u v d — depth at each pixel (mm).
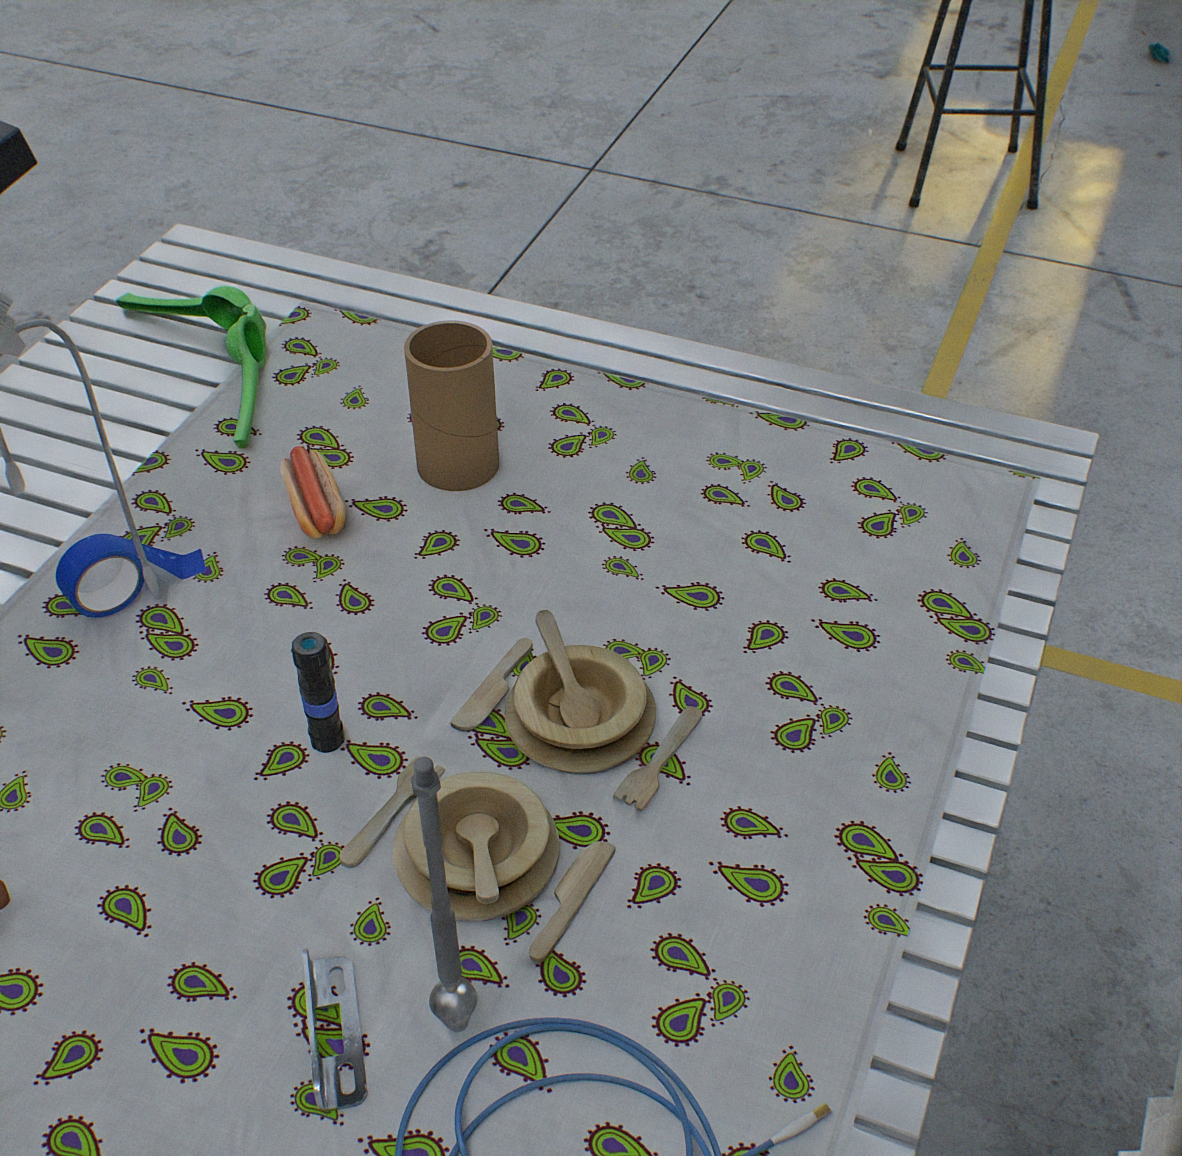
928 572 1422
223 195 3499
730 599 1396
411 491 1510
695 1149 1009
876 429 1585
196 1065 1053
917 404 1617
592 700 1271
